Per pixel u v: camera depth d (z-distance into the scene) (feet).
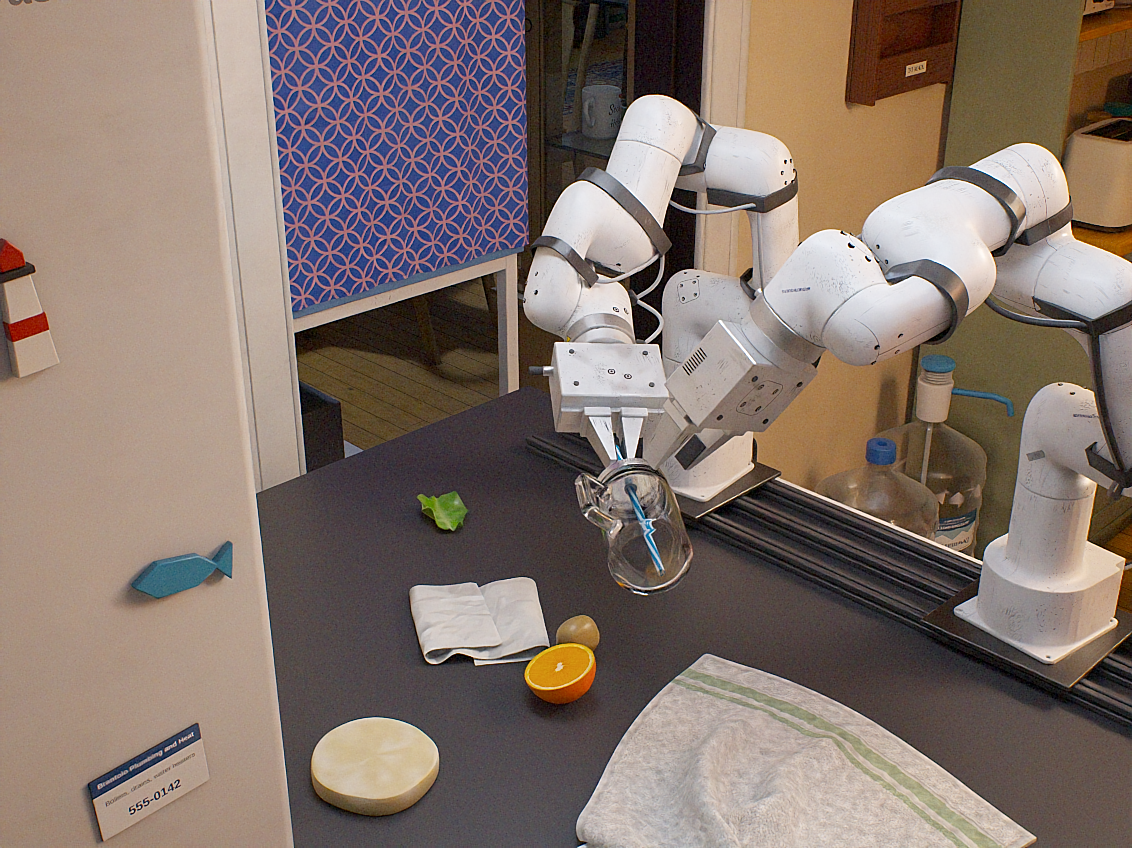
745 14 8.261
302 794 4.399
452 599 5.324
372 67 7.989
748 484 6.080
